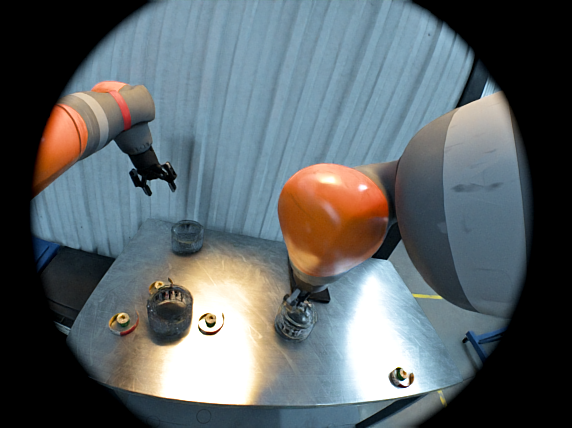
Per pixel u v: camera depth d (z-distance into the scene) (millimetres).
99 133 387
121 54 664
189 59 702
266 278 871
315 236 214
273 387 538
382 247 1206
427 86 808
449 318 2268
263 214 1056
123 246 1078
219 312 687
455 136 98
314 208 207
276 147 896
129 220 1011
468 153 89
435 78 792
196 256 864
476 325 2260
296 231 231
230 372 542
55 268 856
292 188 228
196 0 605
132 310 599
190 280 759
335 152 913
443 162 99
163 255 817
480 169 82
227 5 619
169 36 658
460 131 96
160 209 996
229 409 985
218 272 828
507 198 72
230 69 736
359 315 836
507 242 73
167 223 982
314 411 1074
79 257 961
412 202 114
